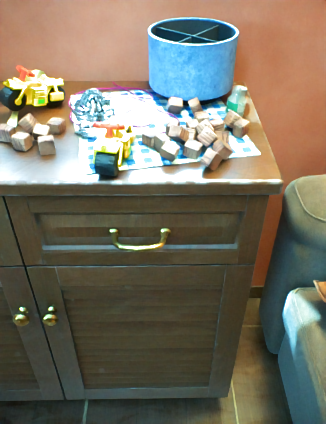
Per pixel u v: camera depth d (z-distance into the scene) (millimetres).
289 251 1016
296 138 1089
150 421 1165
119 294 853
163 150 678
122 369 1038
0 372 1032
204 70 786
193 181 660
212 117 821
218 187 666
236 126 747
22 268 792
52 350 969
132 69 964
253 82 990
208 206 704
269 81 989
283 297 1080
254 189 670
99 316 902
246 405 1202
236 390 1236
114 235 723
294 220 954
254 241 759
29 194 667
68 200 690
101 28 906
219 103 868
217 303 876
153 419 1169
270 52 946
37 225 728
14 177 661
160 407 1195
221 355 998
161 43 777
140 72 969
